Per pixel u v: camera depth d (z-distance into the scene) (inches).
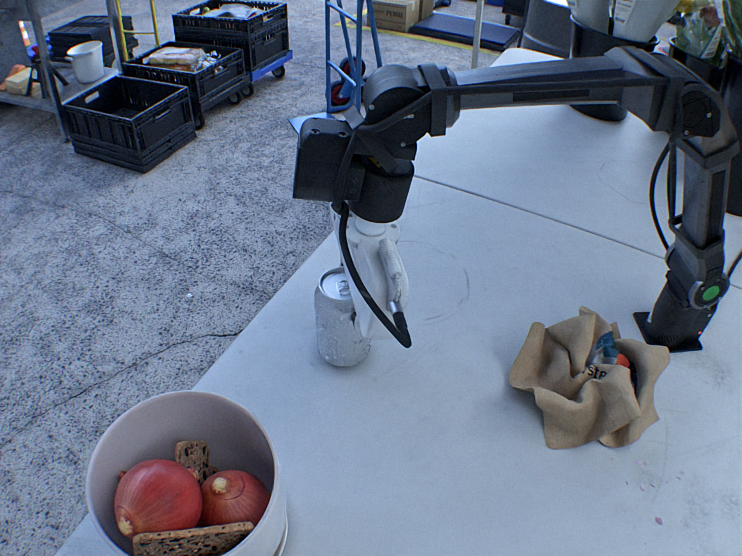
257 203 85.19
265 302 69.29
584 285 30.82
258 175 91.28
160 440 19.26
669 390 25.20
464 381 25.66
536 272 31.52
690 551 18.81
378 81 16.65
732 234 35.49
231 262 74.75
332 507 20.83
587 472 22.00
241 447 20.06
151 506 13.66
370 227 21.10
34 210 83.92
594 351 25.66
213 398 18.20
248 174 91.50
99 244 77.17
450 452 22.84
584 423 22.62
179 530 13.81
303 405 24.44
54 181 90.71
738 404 24.36
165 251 76.20
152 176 91.15
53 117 112.04
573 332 24.97
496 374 26.00
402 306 19.40
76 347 62.33
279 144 99.33
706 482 21.20
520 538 19.86
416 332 27.88
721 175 19.29
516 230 34.44
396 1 149.32
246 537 14.48
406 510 20.82
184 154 96.70
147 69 98.97
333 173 18.11
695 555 18.65
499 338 27.70
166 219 81.86
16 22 109.30
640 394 22.73
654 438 23.15
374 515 20.63
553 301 29.78
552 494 21.28
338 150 17.79
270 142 99.88
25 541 43.26
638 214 36.52
